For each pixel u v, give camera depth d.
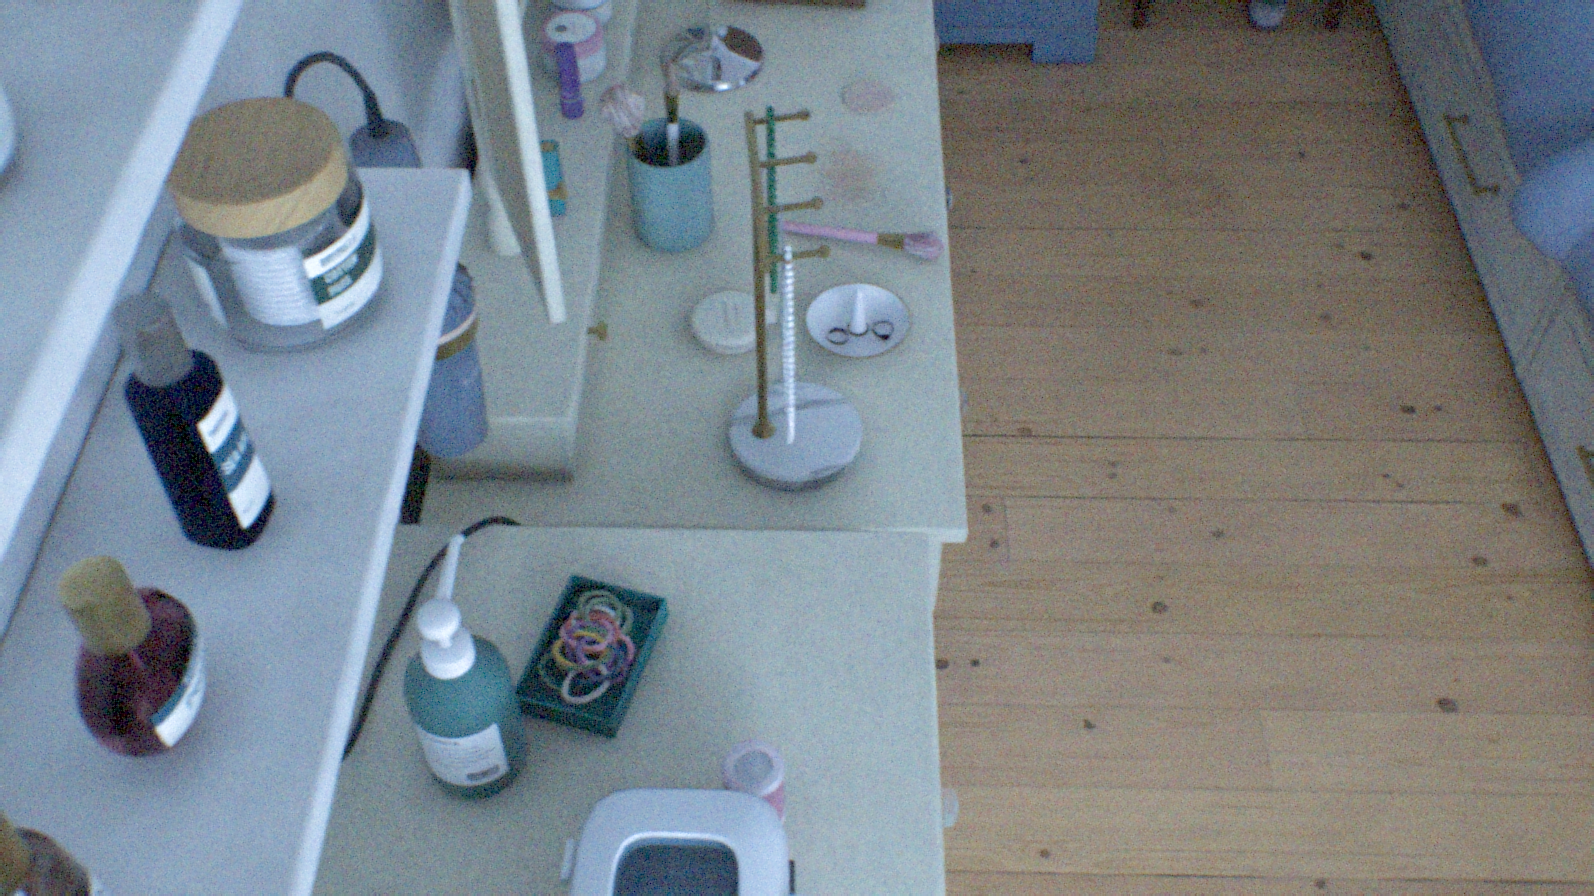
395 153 0.964
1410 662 2.120
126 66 0.487
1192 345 2.512
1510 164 2.451
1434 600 2.186
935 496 1.337
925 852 1.038
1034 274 2.622
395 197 0.875
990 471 2.345
